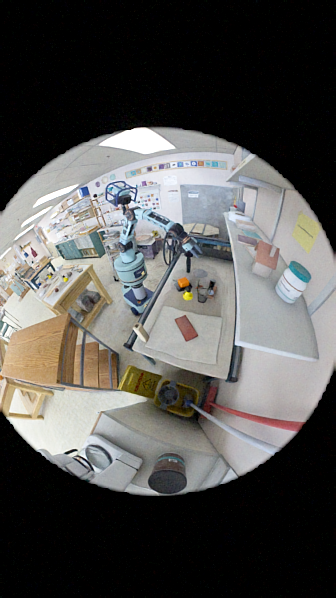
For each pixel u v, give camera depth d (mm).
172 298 851
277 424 117
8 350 615
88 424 979
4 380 529
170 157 1097
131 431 370
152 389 1127
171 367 1355
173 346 651
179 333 691
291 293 181
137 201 2112
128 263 1184
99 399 1190
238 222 487
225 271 953
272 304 212
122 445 325
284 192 175
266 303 216
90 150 445
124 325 1793
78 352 1100
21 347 618
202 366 564
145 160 1231
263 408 237
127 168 1431
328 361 77
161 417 719
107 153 658
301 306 188
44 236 4129
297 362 182
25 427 709
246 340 182
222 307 748
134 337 750
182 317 740
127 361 1466
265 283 251
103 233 3098
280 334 170
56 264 4232
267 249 214
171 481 136
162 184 1656
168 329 716
